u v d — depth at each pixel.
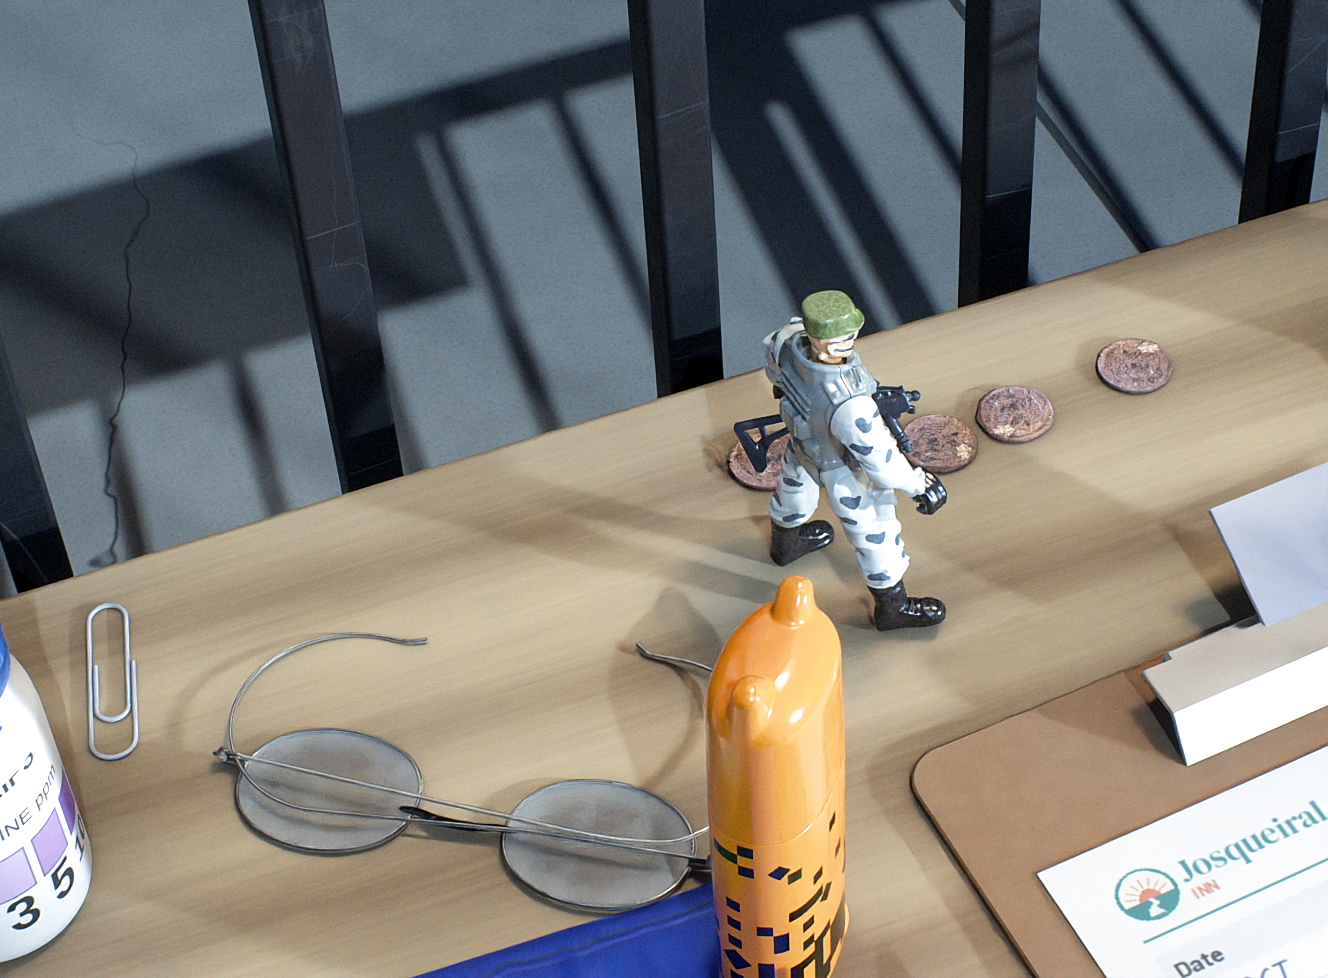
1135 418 0.723
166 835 0.649
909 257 1.949
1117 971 0.604
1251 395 0.726
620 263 1.962
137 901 0.637
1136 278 0.759
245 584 0.702
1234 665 0.647
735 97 2.080
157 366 1.919
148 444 1.868
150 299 1.966
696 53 0.700
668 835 0.642
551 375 1.889
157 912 0.634
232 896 0.636
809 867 0.561
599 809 0.648
